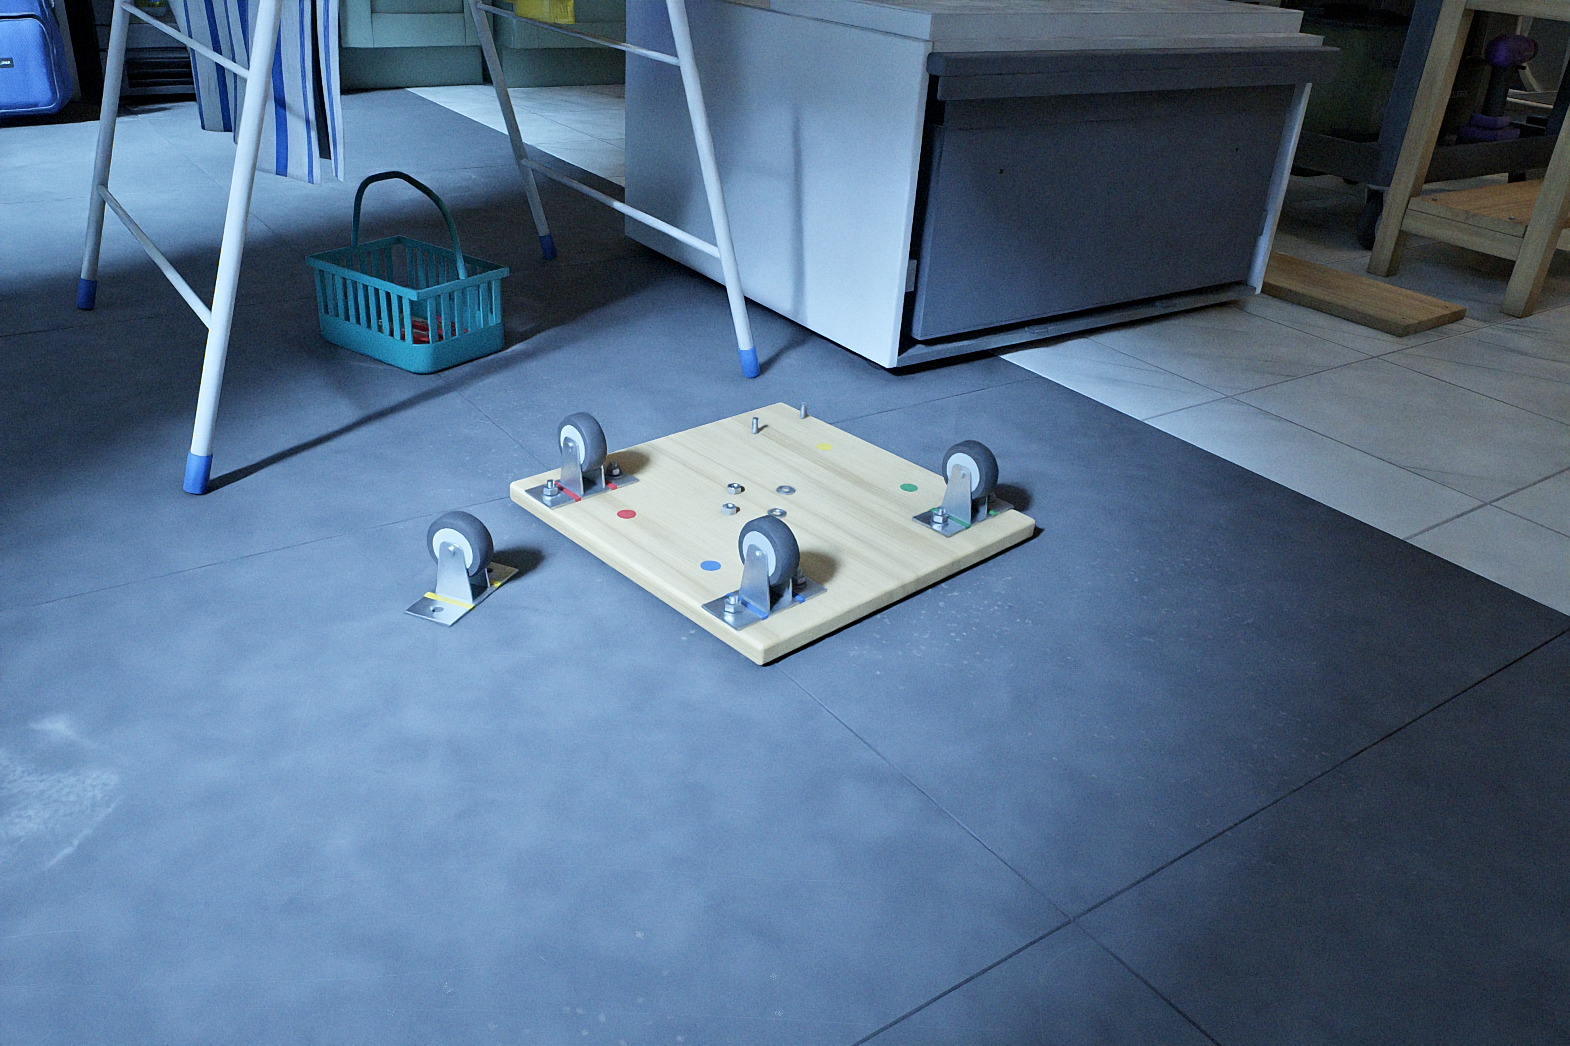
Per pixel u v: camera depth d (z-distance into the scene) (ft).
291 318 4.694
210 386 3.279
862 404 4.293
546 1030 1.911
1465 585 3.403
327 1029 1.885
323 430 3.815
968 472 3.322
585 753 2.515
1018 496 3.720
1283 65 4.902
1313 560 3.476
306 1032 1.877
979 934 2.147
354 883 2.156
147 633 2.787
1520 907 2.288
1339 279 5.986
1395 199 6.163
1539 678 3.001
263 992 1.937
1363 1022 2.026
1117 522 3.608
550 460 3.730
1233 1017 2.019
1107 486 3.825
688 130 5.168
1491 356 5.258
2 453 3.535
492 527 3.334
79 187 6.220
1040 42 4.217
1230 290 5.535
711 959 2.059
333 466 3.599
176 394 3.988
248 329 4.560
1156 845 2.379
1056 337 5.087
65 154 6.835
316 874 2.169
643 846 2.287
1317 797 2.540
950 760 2.572
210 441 3.345
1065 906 2.220
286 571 3.064
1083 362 4.834
